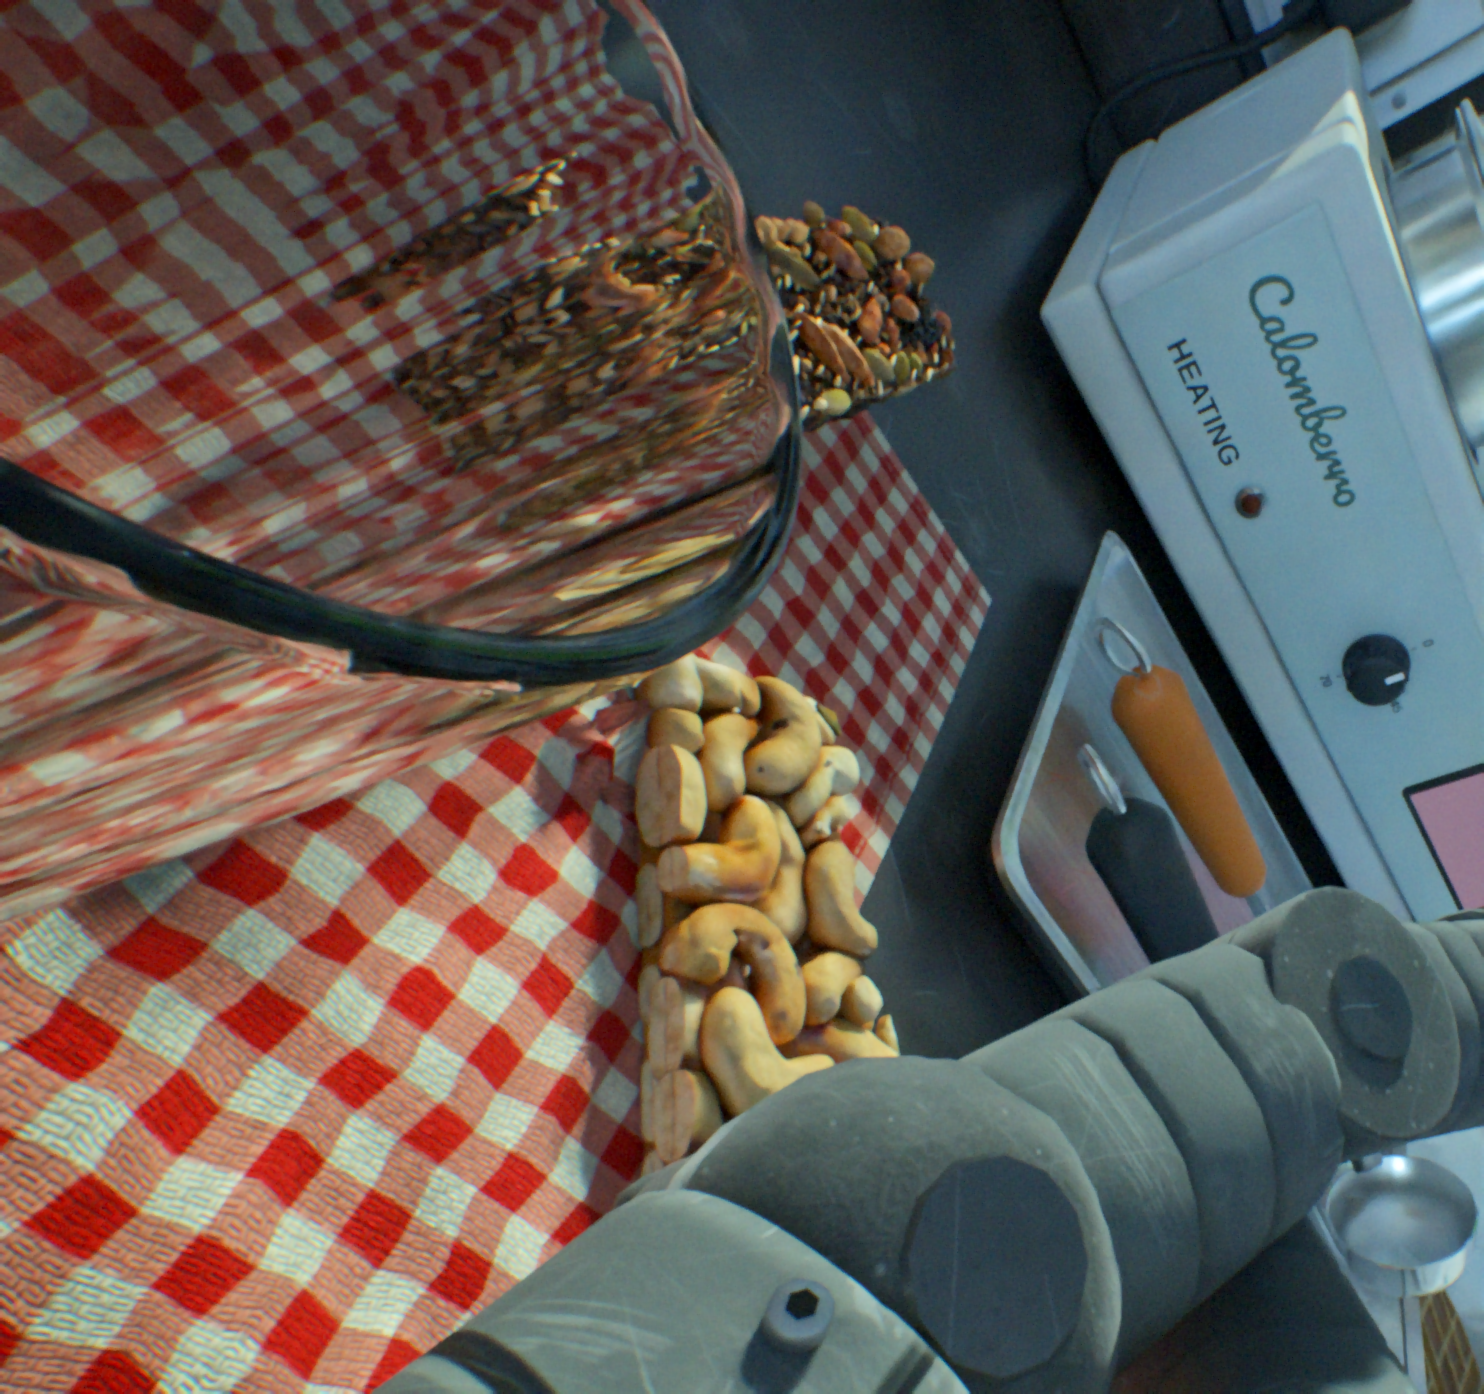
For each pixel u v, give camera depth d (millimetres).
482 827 172
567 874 182
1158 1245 76
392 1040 154
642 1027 187
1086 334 414
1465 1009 107
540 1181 166
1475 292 448
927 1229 64
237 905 144
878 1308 61
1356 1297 101
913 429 331
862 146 358
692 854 191
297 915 149
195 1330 130
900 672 284
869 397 244
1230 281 397
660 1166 178
